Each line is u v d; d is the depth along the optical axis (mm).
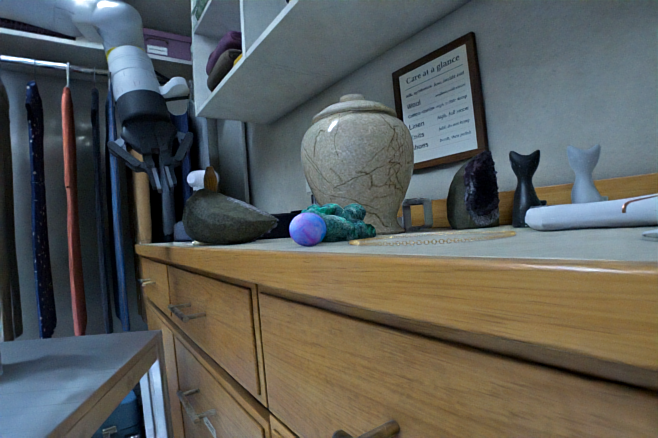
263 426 385
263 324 354
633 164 510
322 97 1182
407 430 196
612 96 526
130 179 1513
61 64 1331
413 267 166
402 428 199
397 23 787
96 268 1633
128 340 625
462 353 164
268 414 393
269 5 956
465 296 143
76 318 1168
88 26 543
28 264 1482
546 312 117
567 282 111
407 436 196
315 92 1185
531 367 137
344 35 829
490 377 152
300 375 297
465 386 163
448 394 171
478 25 704
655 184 468
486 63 697
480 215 557
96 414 411
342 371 246
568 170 587
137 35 579
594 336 105
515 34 643
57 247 1548
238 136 1729
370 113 543
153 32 1535
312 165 565
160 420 652
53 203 1549
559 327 113
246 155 1746
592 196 418
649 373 108
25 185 1492
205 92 1344
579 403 122
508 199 650
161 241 1422
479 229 506
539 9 604
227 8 1186
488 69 695
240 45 1118
